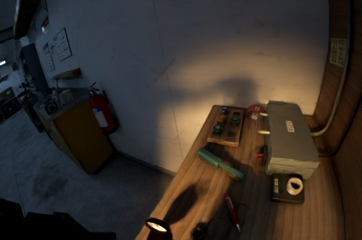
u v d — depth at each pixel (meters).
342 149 0.251
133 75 0.948
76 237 0.089
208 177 0.394
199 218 0.291
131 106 1.130
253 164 0.397
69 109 1.171
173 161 1.261
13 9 1.325
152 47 0.771
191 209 0.316
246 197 0.312
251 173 0.372
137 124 1.219
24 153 1.973
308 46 0.412
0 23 1.342
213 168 0.419
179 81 0.809
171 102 0.916
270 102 0.622
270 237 0.203
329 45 0.335
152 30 0.715
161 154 1.290
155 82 0.892
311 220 0.190
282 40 0.463
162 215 0.311
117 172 1.531
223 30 0.564
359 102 0.185
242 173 0.357
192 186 0.377
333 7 0.239
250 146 0.464
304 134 0.343
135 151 1.511
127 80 1.000
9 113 4.878
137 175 1.471
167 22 0.656
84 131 1.350
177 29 0.655
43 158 1.825
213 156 0.427
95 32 0.905
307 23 0.369
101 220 1.006
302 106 0.543
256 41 0.522
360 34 0.147
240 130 0.519
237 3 0.473
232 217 0.266
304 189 0.268
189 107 0.871
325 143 0.364
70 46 1.149
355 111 0.202
